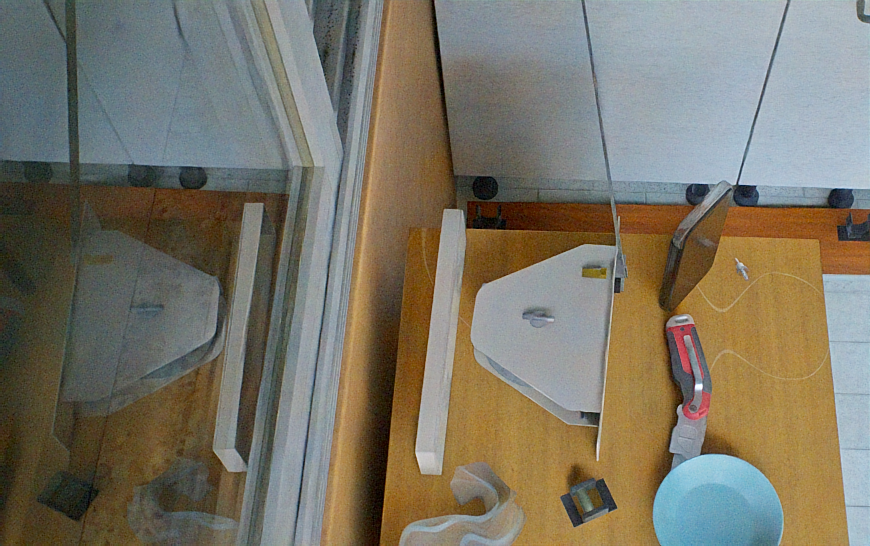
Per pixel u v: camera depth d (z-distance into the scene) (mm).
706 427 1064
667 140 1812
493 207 2032
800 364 1102
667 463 1045
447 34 1584
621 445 1050
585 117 1756
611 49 1615
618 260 1097
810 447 1063
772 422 1072
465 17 1554
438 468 1008
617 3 1532
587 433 1053
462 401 1058
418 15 1418
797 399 1085
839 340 1978
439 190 1731
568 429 1053
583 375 1036
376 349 1142
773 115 1756
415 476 1022
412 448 1034
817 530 1026
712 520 1020
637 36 1591
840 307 2009
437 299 1040
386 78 1164
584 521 1008
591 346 1049
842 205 2091
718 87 1694
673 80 1678
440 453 1007
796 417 1076
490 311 1063
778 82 1685
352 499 1022
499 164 1867
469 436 1043
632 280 1131
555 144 1819
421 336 1086
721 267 1145
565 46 1609
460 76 1666
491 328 1054
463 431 1045
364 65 1006
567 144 1819
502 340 1049
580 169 1882
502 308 1064
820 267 1154
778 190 2113
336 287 901
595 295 1074
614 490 1030
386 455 1231
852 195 2104
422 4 1457
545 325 1058
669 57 1632
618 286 1097
